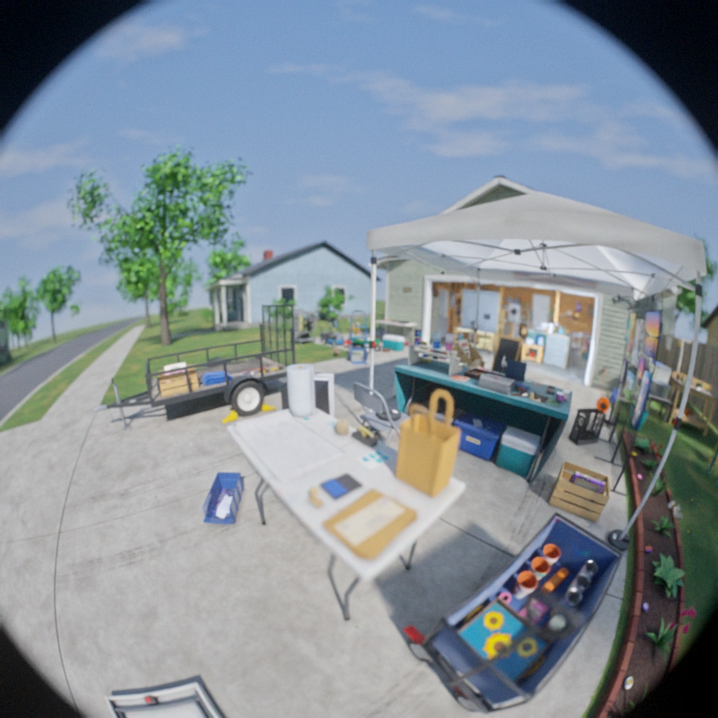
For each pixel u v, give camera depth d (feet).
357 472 3.663
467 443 8.136
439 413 9.024
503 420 8.903
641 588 1.701
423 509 2.905
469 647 1.579
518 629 1.979
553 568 2.900
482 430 7.717
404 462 3.352
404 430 3.250
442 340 31.936
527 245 9.410
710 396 4.724
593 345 14.009
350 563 2.206
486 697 1.189
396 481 3.454
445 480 3.180
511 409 8.632
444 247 9.719
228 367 13.042
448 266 11.319
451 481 3.386
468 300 27.752
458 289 39.639
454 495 3.114
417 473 3.208
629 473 5.437
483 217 4.893
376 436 4.323
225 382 10.738
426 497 3.111
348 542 2.395
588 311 29.671
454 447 3.076
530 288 36.646
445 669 1.845
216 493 5.852
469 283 41.893
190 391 9.350
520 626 2.013
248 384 10.473
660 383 8.850
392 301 28.122
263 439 4.425
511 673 1.360
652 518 3.221
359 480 3.487
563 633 0.724
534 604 2.340
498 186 16.127
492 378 7.103
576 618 0.697
